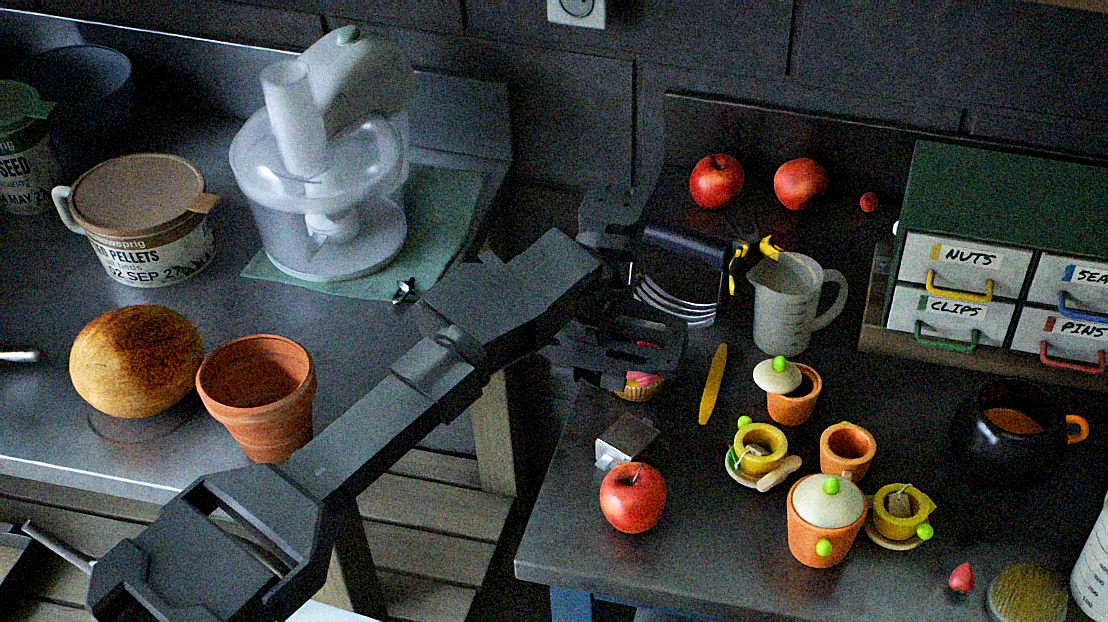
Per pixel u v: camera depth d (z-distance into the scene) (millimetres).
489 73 1496
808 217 1467
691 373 1289
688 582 1115
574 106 1508
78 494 1973
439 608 1862
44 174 1430
